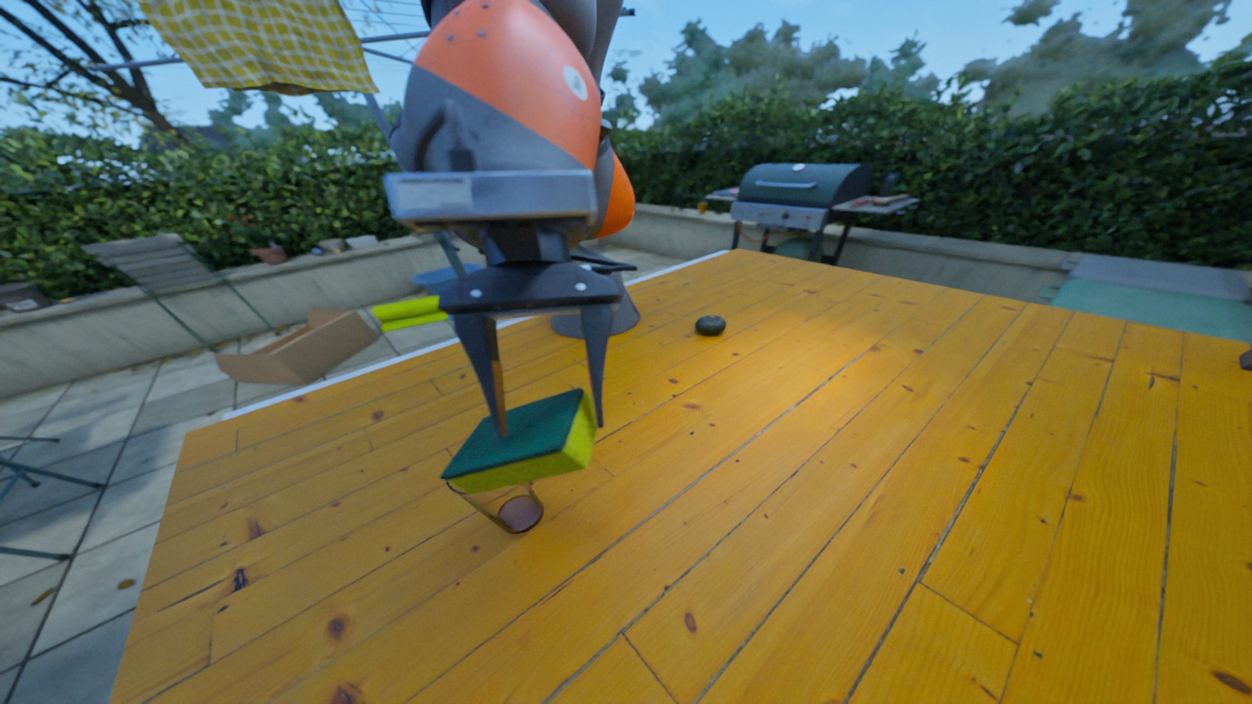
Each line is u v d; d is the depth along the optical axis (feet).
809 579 1.246
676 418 1.985
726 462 1.703
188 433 2.130
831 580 1.240
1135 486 1.471
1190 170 5.094
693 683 1.031
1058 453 1.632
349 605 1.265
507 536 1.450
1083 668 1.008
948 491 1.503
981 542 1.318
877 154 7.645
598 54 1.512
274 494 1.704
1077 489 1.475
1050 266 5.689
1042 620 1.107
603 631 1.152
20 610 3.485
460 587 1.294
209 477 1.821
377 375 2.554
